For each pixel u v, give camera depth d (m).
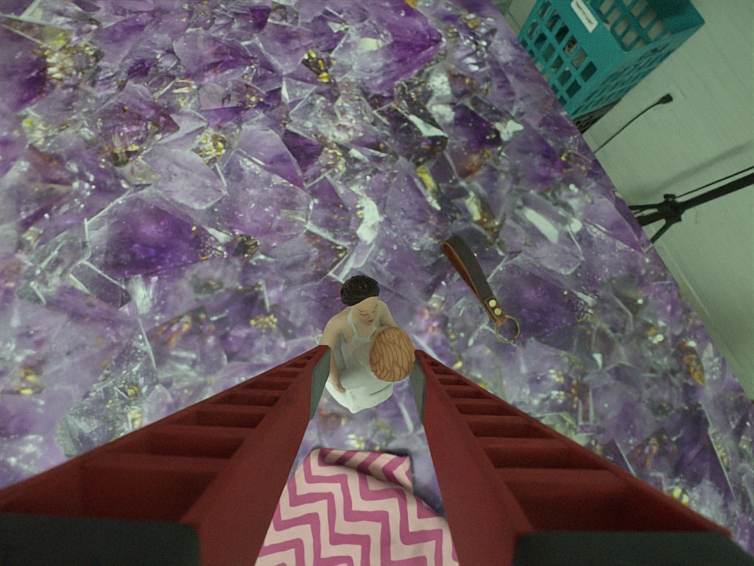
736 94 0.849
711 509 0.336
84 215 0.324
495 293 0.359
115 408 0.292
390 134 0.385
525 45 1.062
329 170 0.366
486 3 0.448
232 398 0.069
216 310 0.320
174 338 0.310
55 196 0.325
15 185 0.322
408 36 0.419
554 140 0.412
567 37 0.855
